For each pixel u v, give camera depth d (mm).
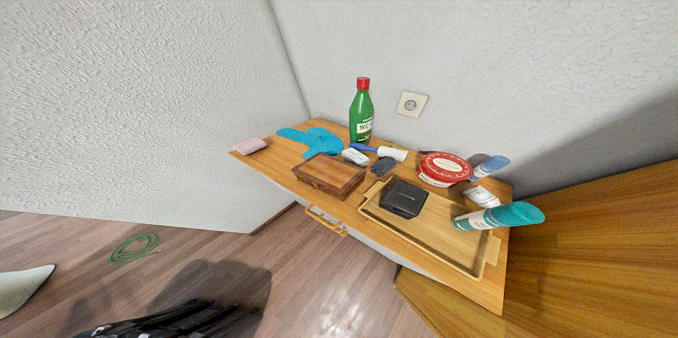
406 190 342
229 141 539
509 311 299
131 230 1016
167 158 439
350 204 378
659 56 197
